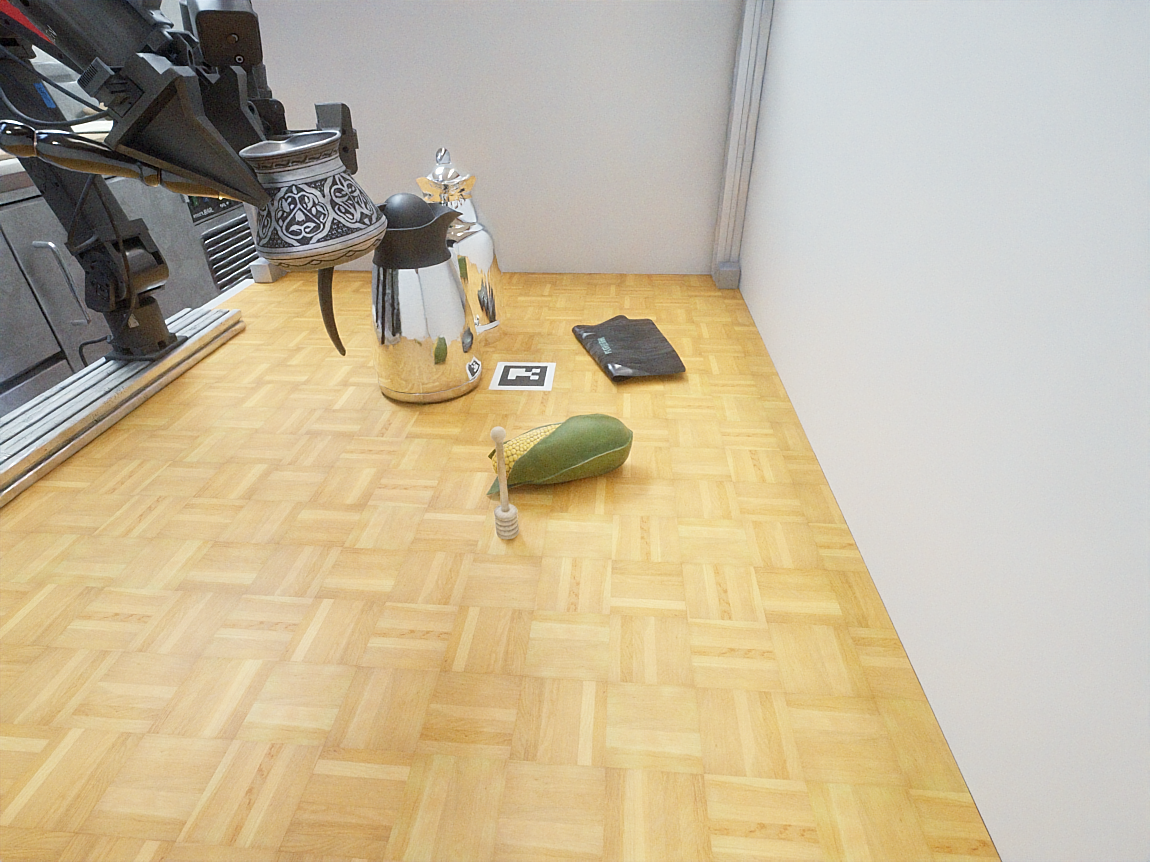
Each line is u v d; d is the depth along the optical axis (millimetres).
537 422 698
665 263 1132
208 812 345
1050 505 291
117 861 324
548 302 1025
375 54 987
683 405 726
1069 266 284
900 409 447
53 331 1371
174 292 1736
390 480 608
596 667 421
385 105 1026
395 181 1091
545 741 377
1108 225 262
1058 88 294
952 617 371
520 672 419
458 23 955
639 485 595
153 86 335
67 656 435
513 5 936
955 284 379
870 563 491
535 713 393
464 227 795
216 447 663
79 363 1436
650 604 468
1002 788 319
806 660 424
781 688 406
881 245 489
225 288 1999
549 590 482
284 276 1164
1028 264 312
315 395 760
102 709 400
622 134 1021
